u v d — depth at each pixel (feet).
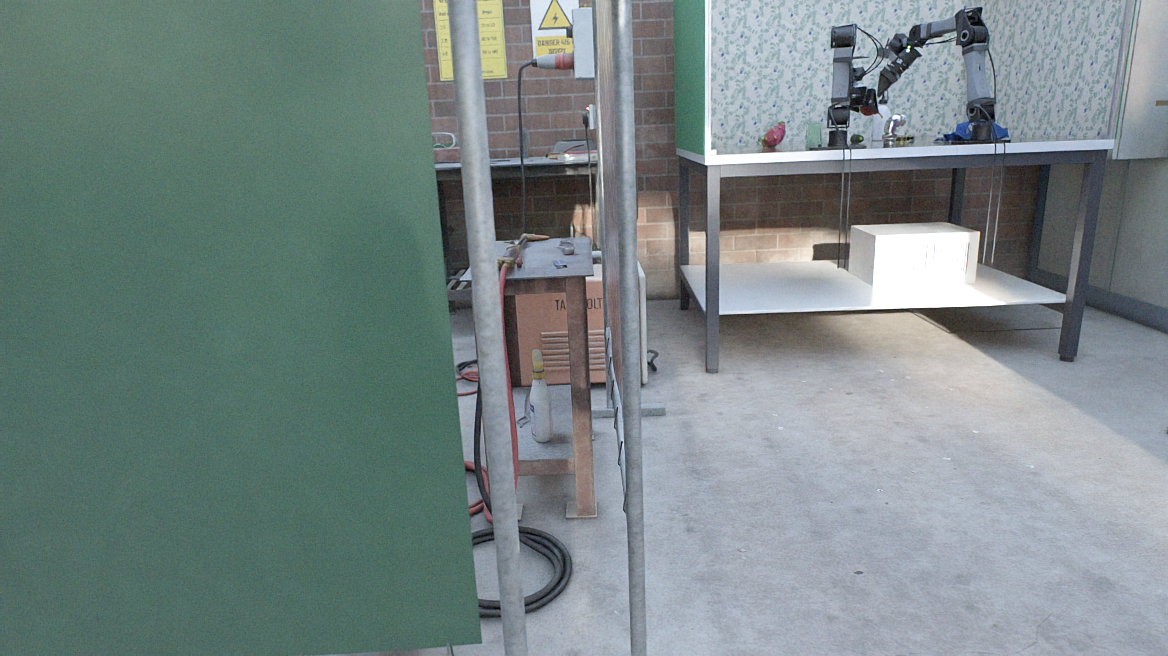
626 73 3.037
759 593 4.719
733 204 12.353
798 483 6.126
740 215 12.407
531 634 4.429
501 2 11.422
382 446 2.528
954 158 8.123
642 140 12.044
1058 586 4.647
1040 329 10.102
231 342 2.405
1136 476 5.980
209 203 2.280
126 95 2.177
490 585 4.928
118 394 2.437
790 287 9.948
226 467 2.527
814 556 5.092
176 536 2.597
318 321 2.400
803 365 9.057
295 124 2.231
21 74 2.140
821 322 10.931
